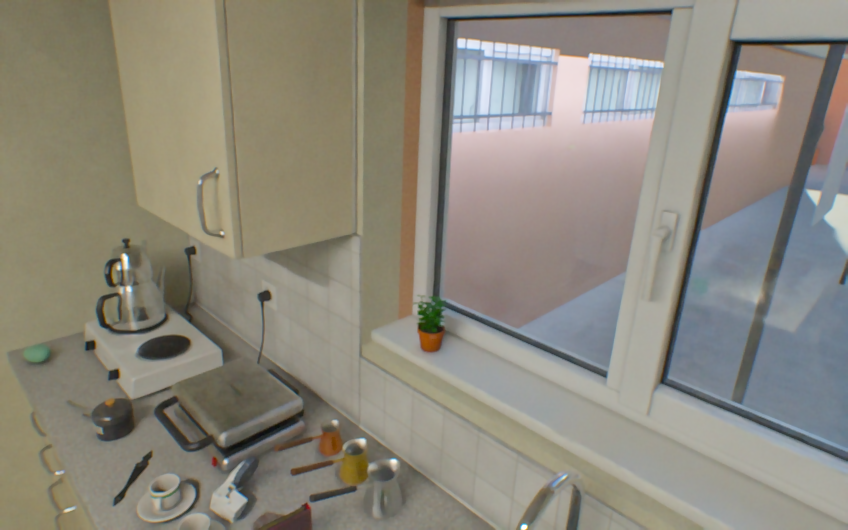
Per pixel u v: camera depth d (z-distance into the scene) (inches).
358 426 56.52
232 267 70.83
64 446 51.47
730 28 31.03
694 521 33.74
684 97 33.44
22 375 62.36
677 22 33.61
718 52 31.62
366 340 53.92
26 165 63.64
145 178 52.42
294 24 40.18
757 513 33.42
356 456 47.79
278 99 40.85
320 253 54.92
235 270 70.36
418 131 51.56
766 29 29.77
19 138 62.51
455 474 47.06
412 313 57.89
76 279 70.72
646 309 38.13
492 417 43.33
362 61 44.85
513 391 44.97
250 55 38.34
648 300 36.05
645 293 35.94
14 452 70.85
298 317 61.00
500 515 44.06
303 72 41.80
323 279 55.55
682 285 37.38
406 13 46.69
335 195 47.28
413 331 54.40
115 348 63.47
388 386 51.39
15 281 65.87
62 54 63.39
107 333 66.79
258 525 43.74
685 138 33.90
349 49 44.33
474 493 45.79
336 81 44.23
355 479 48.29
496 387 45.43
